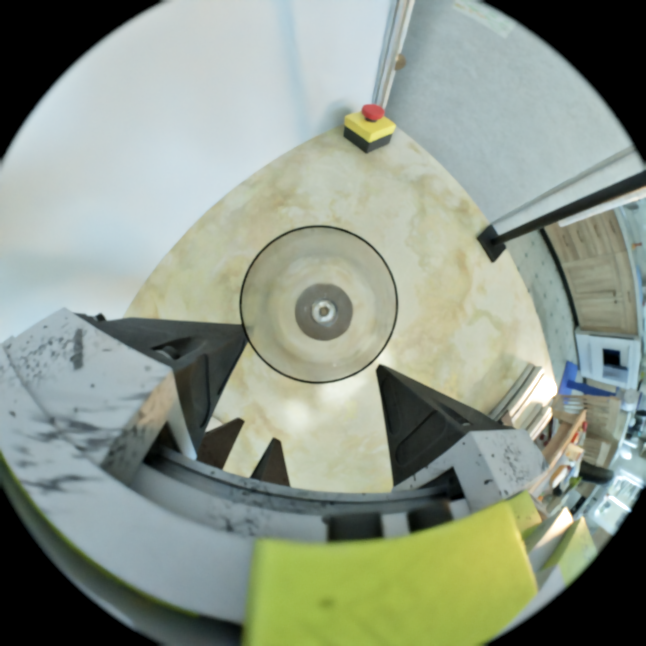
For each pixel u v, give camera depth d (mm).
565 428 455
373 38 83
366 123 224
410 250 285
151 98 64
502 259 280
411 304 289
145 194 166
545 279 1072
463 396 293
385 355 293
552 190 211
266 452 95
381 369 97
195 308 296
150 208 191
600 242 436
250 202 287
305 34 67
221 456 73
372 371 294
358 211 284
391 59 121
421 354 292
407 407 67
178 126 119
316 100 193
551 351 1097
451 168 461
